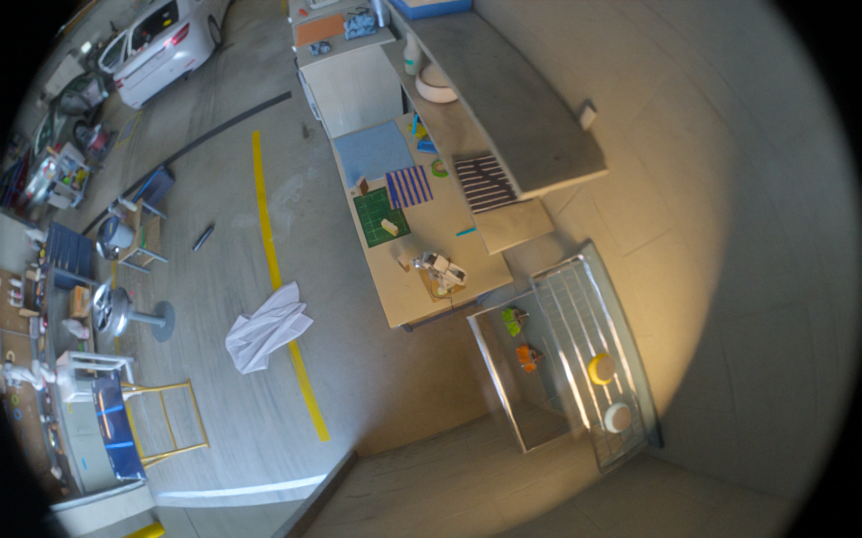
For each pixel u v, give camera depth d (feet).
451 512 2.759
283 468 6.203
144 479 3.491
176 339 6.993
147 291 7.362
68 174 7.119
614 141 1.626
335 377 6.856
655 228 1.569
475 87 1.905
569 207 2.486
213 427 6.388
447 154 2.995
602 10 1.087
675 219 1.375
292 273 7.504
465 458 4.347
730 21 0.444
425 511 2.957
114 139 9.603
